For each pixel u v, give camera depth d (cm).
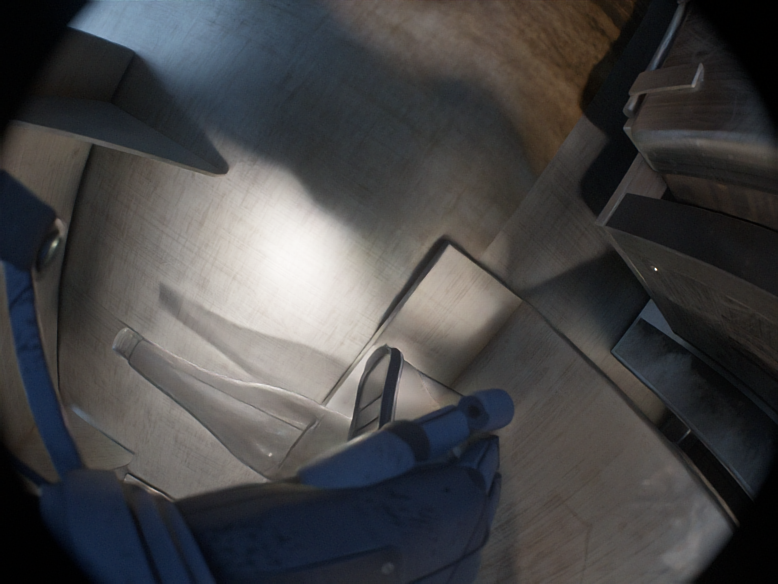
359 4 20.9
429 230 29.1
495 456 10.7
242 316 30.6
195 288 29.1
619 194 20.1
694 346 23.3
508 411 11.5
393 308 31.6
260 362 32.7
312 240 28.6
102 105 18.4
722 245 10.8
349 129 25.3
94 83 16.7
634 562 9.1
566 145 26.9
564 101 25.1
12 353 18.9
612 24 21.5
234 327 31.0
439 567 6.3
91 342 30.1
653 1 19.6
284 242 28.4
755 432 14.0
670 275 16.7
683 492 9.3
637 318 34.4
